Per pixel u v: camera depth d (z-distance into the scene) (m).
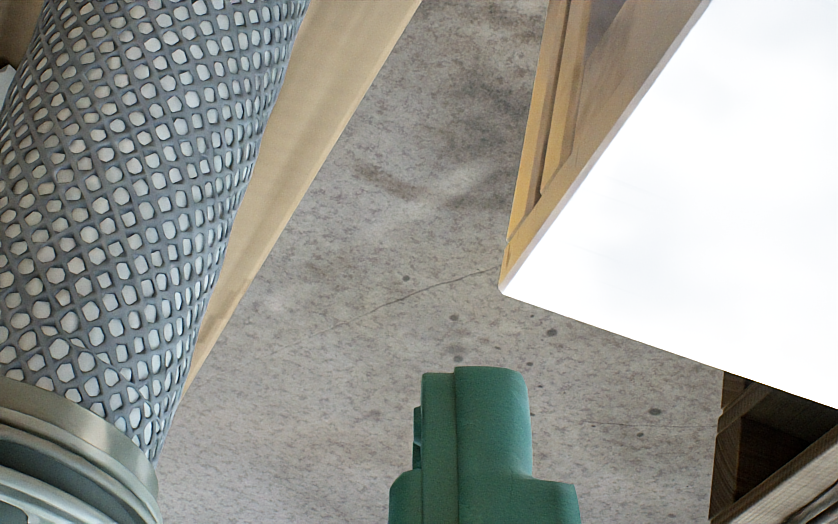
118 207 0.231
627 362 1.922
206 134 0.246
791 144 0.393
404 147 1.696
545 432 2.069
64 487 0.207
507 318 1.894
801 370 0.463
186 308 0.235
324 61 0.342
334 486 2.269
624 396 1.977
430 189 1.741
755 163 0.400
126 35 0.248
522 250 0.446
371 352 1.996
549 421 2.047
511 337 1.922
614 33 0.439
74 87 0.243
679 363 1.906
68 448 0.208
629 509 2.183
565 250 0.439
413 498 0.153
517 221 0.464
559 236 0.435
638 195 0.417
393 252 1.835
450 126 1.660
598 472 2.122
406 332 1.950
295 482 2.279
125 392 0.220
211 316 0.422
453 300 1.885
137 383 0.223
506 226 1.766
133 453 0.217
